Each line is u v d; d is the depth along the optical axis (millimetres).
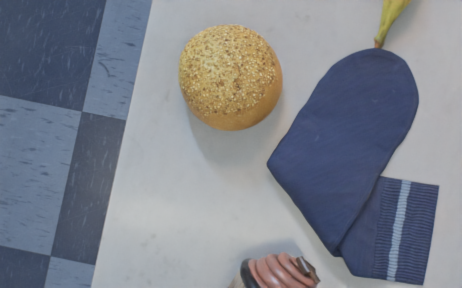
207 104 401
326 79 430
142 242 428
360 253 414
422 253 426
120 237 428
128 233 428
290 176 416
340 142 423
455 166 430
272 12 434
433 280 428
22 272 1208
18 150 1216
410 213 427
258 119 412
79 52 1224
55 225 1211
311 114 428
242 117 405
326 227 412
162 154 430
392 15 421
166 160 430
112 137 1218
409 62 433
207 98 399
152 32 433
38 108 1219
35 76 1222
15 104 1219
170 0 434
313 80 432
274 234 428
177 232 428
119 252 427
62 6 1227
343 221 411
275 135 431
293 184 415
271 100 408
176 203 429
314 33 433
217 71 395
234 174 430
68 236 1211
